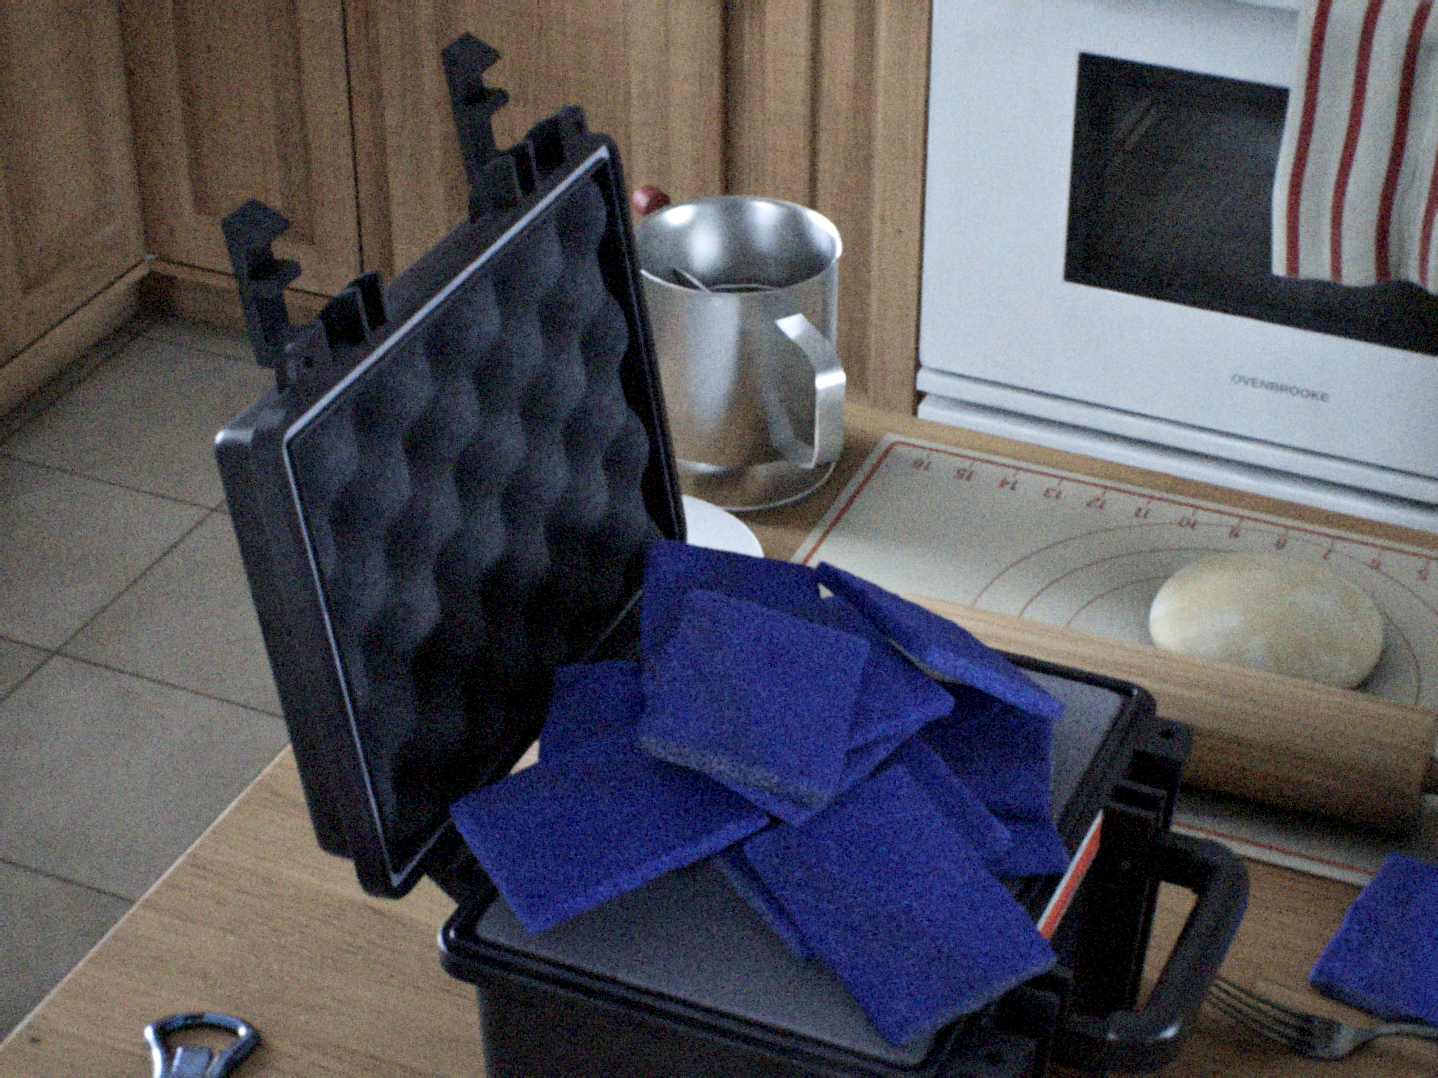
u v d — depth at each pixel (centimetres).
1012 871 112.2
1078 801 116.7
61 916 274.2
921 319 304.5
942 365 306.0
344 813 107.9
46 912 274.7
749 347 155.9
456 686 114.3
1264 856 136.3
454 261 110.4
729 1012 106.7
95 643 311.2
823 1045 105.0
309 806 110.3
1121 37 279.2
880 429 168.9
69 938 271.6
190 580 321.2
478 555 114.7
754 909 108.8
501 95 116.1
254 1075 124.5
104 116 343.6
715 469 160.0
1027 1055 105.5
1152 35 277.7
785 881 107.4
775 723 107.8
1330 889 134.7
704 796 109.0
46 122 332.8
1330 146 268.2
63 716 300.4
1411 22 258.9
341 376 103.9
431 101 326.3
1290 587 148.2
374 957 130.8
